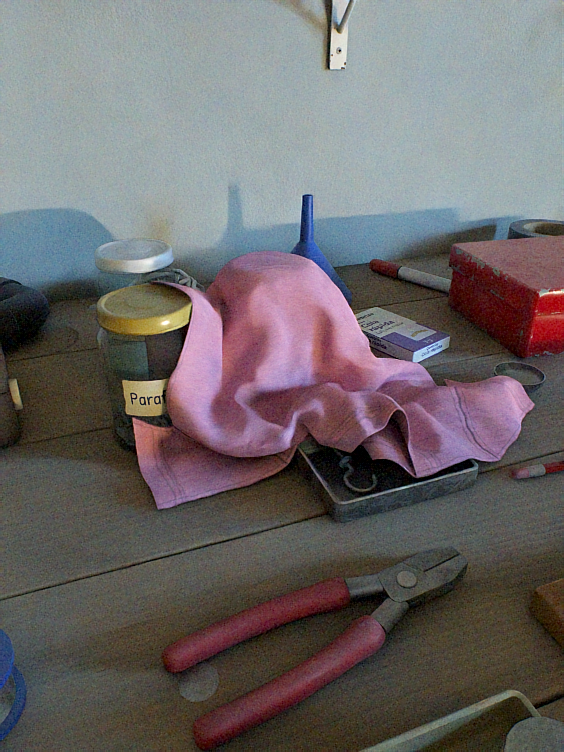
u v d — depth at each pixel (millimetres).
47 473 420
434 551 337
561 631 294
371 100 745
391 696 275
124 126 658
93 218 691
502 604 321
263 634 304
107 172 674
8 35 583
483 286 616
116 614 315
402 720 265
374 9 695
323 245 816
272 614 300
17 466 428
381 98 748
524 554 353
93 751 252
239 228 761
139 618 312
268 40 670
